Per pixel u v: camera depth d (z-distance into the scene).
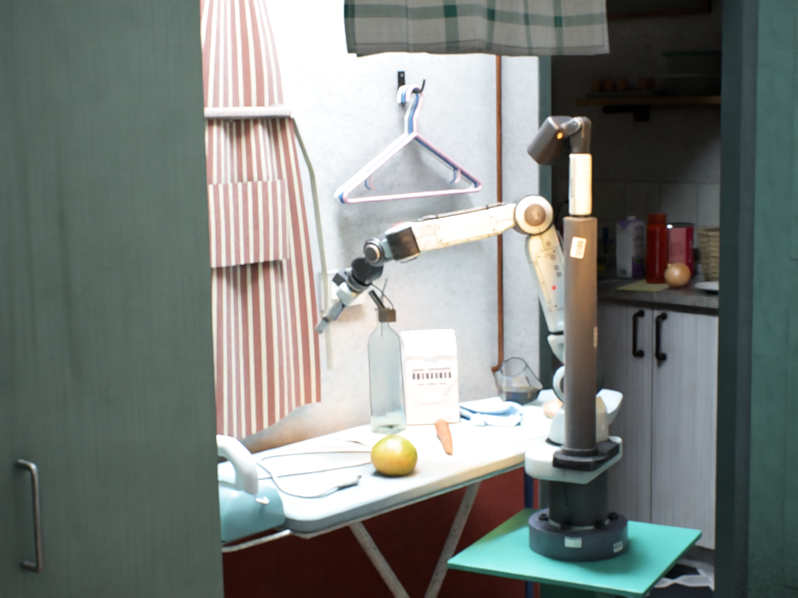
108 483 1.793
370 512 2.165
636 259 4.600
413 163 2.732
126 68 1.758
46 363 1.708
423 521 2.846
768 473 3.823
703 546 4.284
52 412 1.720
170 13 1.802
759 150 3.725
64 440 1.737
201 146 1.859
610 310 4.417
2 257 1.650
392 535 2.778
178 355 1.860
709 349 4.186
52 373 1.715
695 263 4.743
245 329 2.404
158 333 1.832
